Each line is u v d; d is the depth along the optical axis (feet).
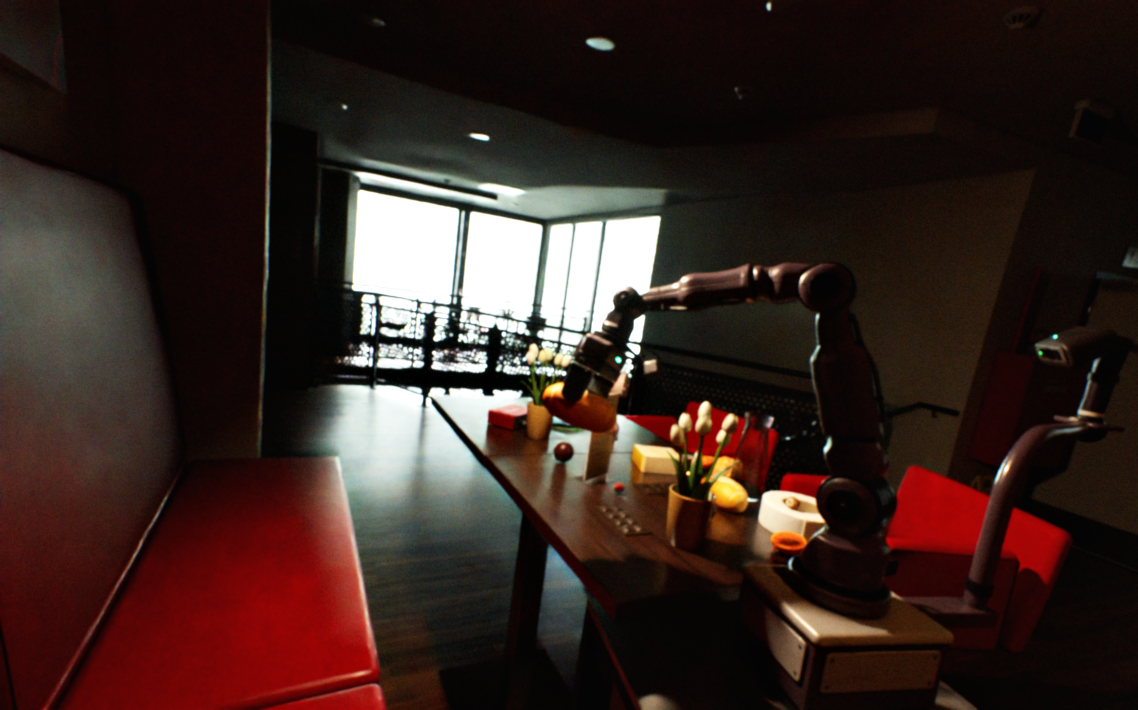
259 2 6.343
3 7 3.585
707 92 11.213
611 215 28.248
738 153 13.591
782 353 17.993
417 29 10.188
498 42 10.203
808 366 17.079
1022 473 2.592
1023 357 12.790
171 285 6.515
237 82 6.394
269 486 6.011
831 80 10.008
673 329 23.186
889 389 14.799
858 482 2.443
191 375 6.781
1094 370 3.092
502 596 8.608
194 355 6.751
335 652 3.669
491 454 4.586
